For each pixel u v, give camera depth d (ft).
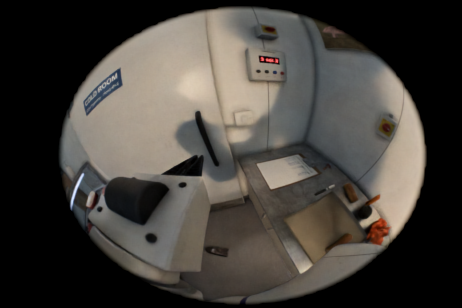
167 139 1.349
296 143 2.607
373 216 0.603
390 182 0.534
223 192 2.879
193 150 1.632
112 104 0.592
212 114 1.314
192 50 0.563
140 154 1.326
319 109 1.748
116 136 0.930
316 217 1.041
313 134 2.229
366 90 0.578
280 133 2.209
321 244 0.666
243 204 4.056
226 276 1.253
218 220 3.482
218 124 1.447
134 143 1.161
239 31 0.485
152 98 0.868
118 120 0.806
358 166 1.247
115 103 0.615
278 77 1.169
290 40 0.645
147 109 0.938
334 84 1.073
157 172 1.704
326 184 1.464
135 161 1.366
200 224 0.206
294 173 1.763
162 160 1.565
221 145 1.726
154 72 0.619
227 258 2.050
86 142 0.544
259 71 1.048
